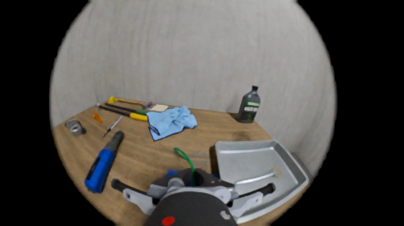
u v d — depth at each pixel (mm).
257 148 233
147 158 187
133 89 635
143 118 342
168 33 468
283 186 78
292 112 574
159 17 419
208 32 450
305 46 297
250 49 456
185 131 332
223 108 628
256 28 386
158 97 640
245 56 480
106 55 439
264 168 155
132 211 52
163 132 297
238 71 524
